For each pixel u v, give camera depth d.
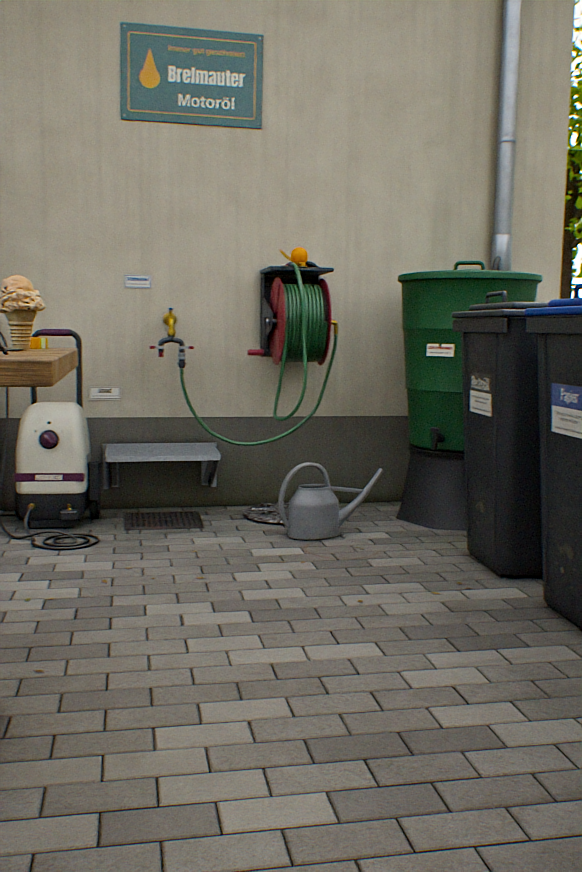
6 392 3.623
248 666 2.091
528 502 2.805
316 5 3.776
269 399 3.963
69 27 3.598
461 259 4.051
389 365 4.051
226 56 3.728
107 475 3.706
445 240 4.024
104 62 3.641
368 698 1.918
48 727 1.758
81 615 2.443
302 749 1.681
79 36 3.610
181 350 3.688
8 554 3.085
